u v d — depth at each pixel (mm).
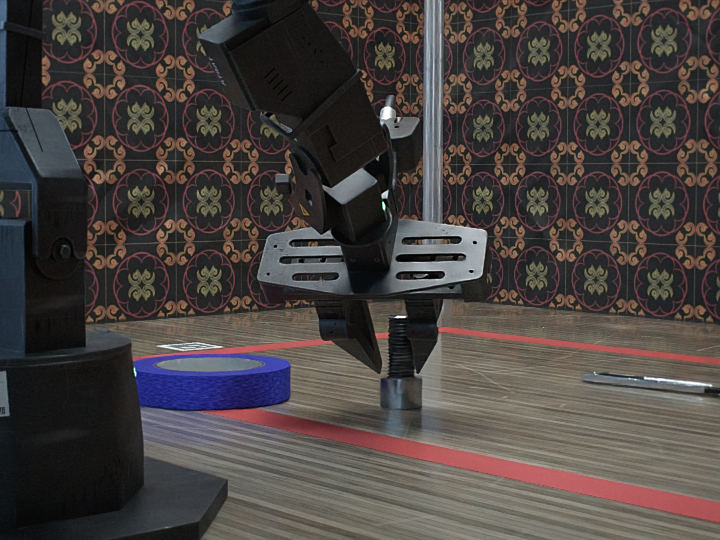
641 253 1581
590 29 1623
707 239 1513
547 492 688
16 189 597
